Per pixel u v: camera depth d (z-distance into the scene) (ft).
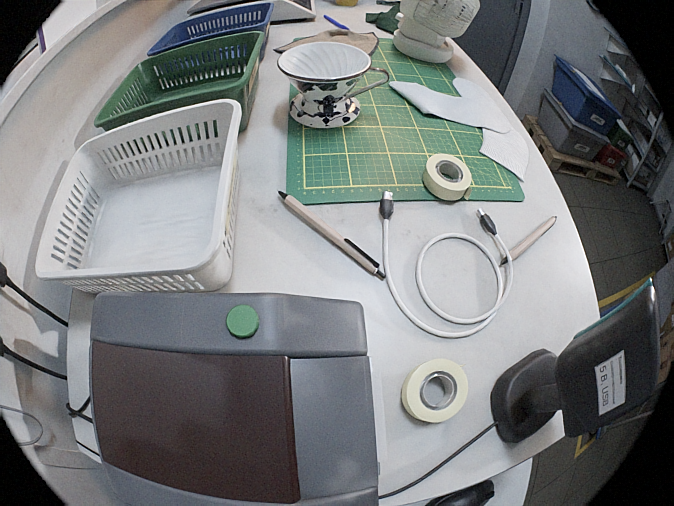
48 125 0.676
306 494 0.336
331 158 1.122
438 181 0.999
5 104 0.202
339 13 2.010
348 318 0.496
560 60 3.188
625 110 3.429
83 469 0.549
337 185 1.063
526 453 0.618
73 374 0.719
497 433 0.676
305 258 0.947
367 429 0.421
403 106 1.291
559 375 0.477
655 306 0.214
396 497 0.607
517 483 0.774
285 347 0.424
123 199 1.052
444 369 0.729
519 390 0.678
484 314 0.840
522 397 0.666
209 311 0.433
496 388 0.724
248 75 0.956
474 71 1.569
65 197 0.784
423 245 0.968
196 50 1.216
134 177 1.066
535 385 0.678
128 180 1.072
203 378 0.566
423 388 0.712
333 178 1.077
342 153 1.135
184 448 0.494
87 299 0.863
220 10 1.630
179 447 0.505
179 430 0.520
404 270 0.929
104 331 0.395
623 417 2.155
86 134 1.026
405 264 0.938
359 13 2.025
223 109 0.897
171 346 0.402
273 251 0.957
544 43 3.242
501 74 4.977
